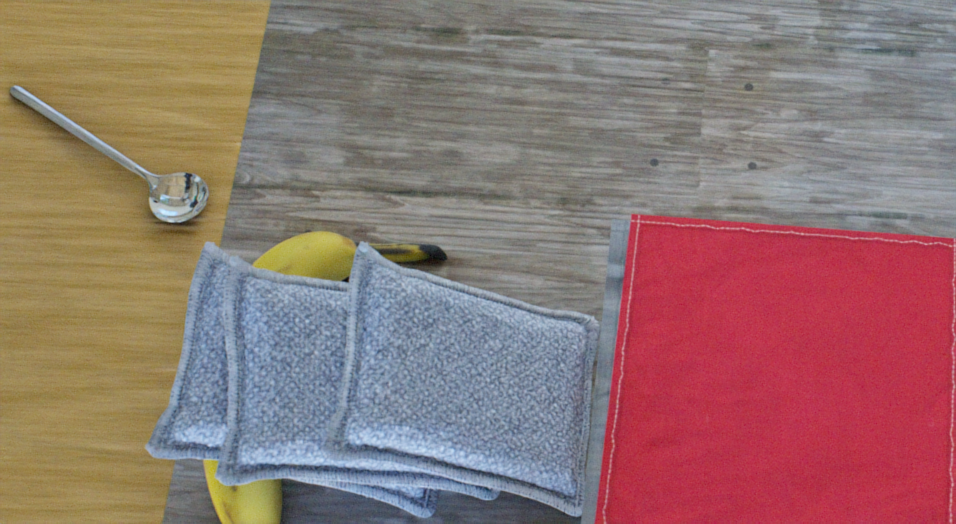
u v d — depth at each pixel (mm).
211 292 799
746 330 883
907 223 924
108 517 814
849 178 935
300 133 922
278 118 926
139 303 868
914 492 848
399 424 769
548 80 950
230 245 887
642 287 891
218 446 778
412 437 773
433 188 912
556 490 823
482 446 794
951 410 871
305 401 771
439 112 935
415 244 885
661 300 888
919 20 989
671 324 882
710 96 953
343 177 911
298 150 917
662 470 843
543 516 830
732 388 867
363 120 929
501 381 814
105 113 920
